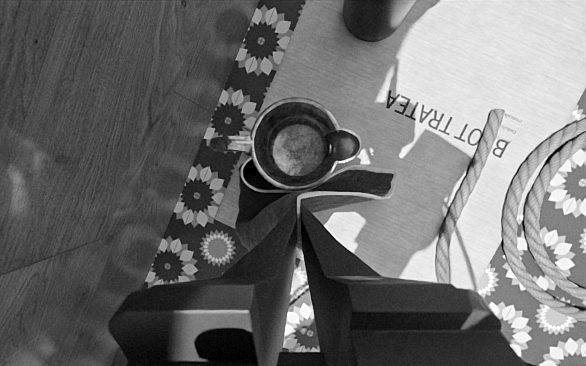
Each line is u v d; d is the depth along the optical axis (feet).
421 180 0.863
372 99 0.852
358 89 0.853
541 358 0.894
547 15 0.800
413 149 0.857
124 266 0.771
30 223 0.421
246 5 0.791
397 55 0.837
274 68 0.876
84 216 0.528
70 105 0.399
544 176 0.817
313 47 0.852
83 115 0.427
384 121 0.855
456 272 0.879
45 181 0.414
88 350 0.784
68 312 0.613
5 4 0.281
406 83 0.842
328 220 0.893
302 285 0.928
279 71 0.864
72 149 0.435
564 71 0.810
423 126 0.849
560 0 0.795
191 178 0.923
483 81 0.827
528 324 0.888
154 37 0.500
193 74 0.680
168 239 0.947
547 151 0.796
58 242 0.493
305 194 0.421
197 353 0.171
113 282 0.751
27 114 0.348
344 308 0.172
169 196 0.854
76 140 0.435
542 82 0.816
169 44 0.547
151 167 0.681
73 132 0.423
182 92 0.668
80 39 0.371
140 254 0.836
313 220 0.347
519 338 0.894
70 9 0.342
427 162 0.857
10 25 0.292
